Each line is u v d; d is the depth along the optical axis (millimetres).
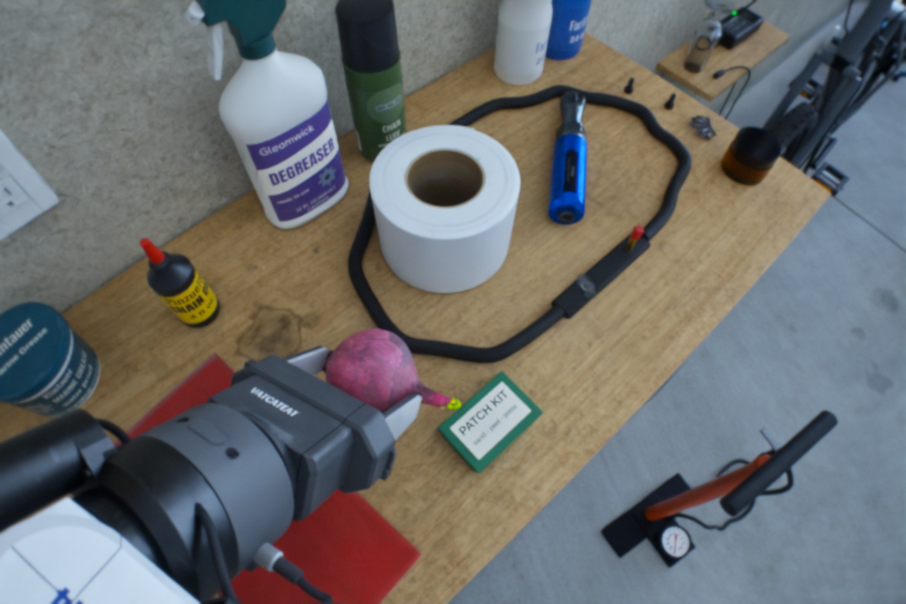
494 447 491
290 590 449
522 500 489
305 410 320
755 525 1307
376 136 644
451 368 552
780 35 1369
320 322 577
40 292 548
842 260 1703
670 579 1250
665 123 728
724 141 713
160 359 555
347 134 714
